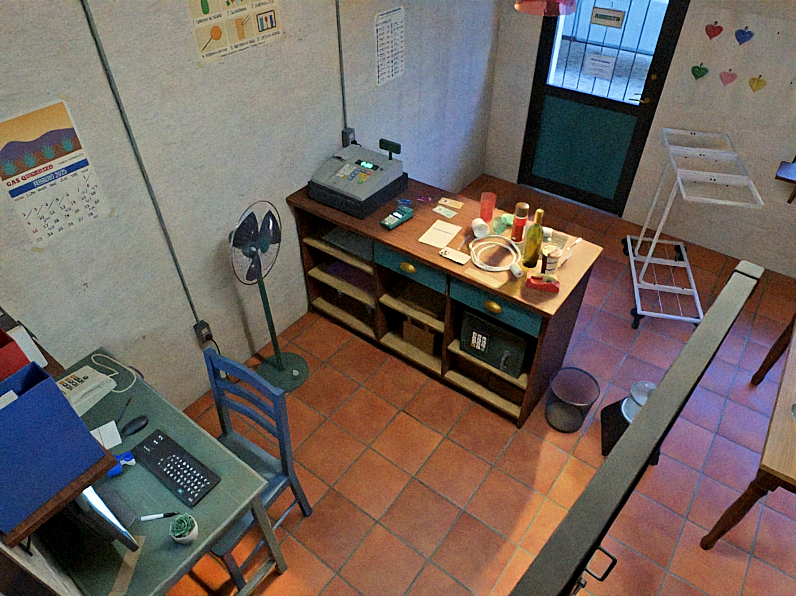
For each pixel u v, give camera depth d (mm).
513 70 4281
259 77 2500
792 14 3009
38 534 1718
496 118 4622
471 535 2449
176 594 2264
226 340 3066
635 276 3619
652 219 4248
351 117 3160
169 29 2053
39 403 1053
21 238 1922
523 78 4266
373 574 2324
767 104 3320
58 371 1774
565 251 2564
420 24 3328
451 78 3887
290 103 2725
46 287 2074
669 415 489
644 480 2639
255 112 2567
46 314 2118
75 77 1849
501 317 2458
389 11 3042
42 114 1810
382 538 2445
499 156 4819
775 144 3429
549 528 2466
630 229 4300
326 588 2282
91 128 1968
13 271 1945
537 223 2317
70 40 1786
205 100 2316
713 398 3012
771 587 2240
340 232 3213
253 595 2263
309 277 3397
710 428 2861
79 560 1652
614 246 4127
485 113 4563
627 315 3541
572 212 4499
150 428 2029
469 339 2770
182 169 2366
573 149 4372
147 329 2569
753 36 3170
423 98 3698
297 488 2305
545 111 4339
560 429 2842
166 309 2615
